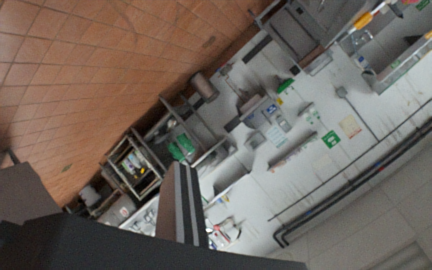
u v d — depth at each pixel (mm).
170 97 3379
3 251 54
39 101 1372
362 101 3013
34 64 1108
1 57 914
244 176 3347
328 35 991
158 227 116
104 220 3538
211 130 3458
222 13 2265
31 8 849
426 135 2792
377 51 2847
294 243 3487
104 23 1275
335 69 3030
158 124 3051
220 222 3627
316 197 3400
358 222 2784
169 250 70
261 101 2968
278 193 3532
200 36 2373
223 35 2790
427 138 2858
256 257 85
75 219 62
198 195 118
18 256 52
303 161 3357
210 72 3444
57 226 58
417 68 2745
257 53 3228
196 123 3651
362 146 3114
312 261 2804
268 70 3252
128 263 61
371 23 2780
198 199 115
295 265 90
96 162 3314
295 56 2977
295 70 3142
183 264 69
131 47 1684
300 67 2760
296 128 3300
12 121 1299
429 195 2181
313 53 2579
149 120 3565
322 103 3153
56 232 56
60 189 3038
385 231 2296
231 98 3450
